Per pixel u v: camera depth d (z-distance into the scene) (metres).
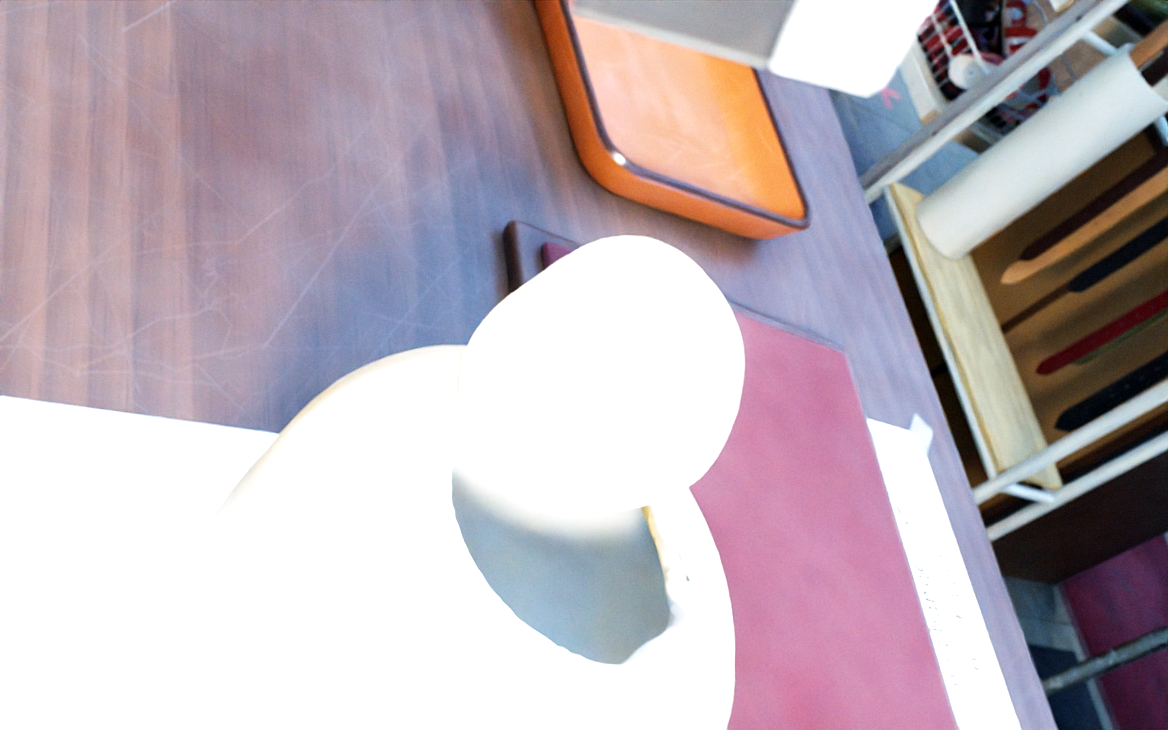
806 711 0.406
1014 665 0.521
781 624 0.421
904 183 3.050
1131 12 2.196
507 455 0.242
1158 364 1.824
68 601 0.288
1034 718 0.510
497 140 0.484
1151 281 2.002
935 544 0.530
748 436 0.464
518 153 0.488
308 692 0.218
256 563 0.230
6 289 0.320
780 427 0.480
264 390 0.354
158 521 0.313
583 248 0.249
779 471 0.465
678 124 0.569
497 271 0.444
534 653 0.220
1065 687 1.993
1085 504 2.158
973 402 1.979
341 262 0.398
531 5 0.550
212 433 0.336
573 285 0.247
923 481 0.550
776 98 0.656
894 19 0.052
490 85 0.500
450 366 0.254
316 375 0.368
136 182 0.363
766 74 0.663
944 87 2.409
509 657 0.218
